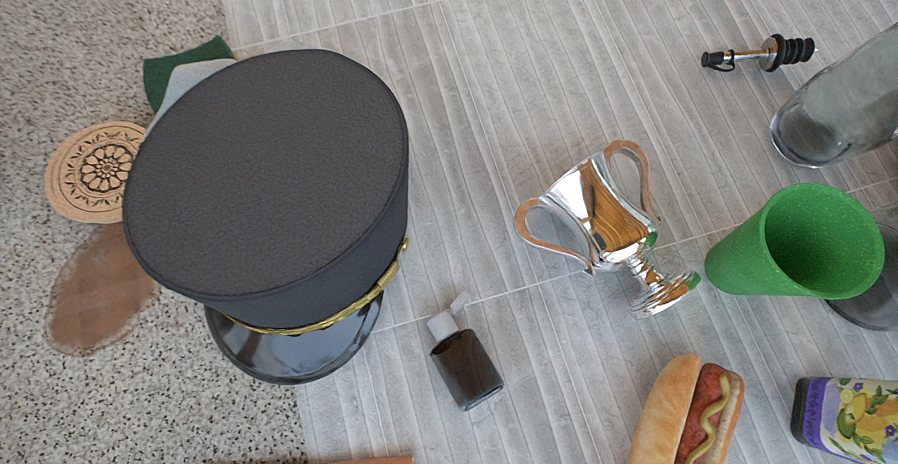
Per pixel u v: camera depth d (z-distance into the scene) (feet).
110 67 1.512
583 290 1.296
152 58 1.416
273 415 1.208
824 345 1.252
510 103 1.467
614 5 1.574
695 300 1.288
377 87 1.103
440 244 1.335
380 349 1.251
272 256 0.873
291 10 1.571
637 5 1.574
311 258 0.874
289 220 0.911
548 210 1.236
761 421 1.198
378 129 1.037
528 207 1.216
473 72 1.500
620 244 1.118
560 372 1.233
